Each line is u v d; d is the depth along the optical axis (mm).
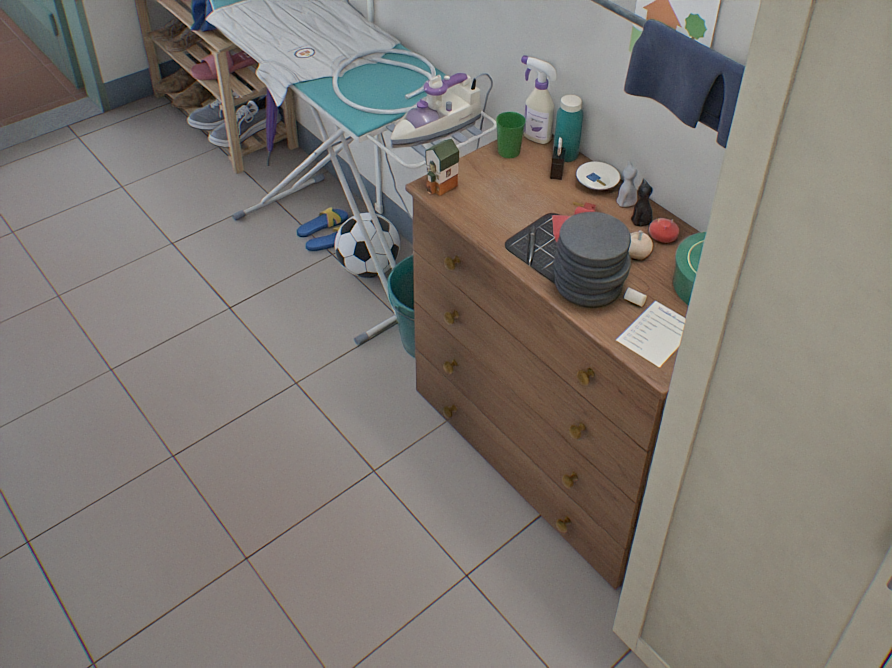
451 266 2255
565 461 2267
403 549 2471
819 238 1315
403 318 2858
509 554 2474
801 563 1625
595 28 2227
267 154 3757
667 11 2026
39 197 3498
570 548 2494
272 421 2767
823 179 1270
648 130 2226
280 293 3170
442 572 2426
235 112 3705
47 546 2437
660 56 1989
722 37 1949
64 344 2960
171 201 3511
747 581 1766
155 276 3206
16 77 4107
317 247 3327
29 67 4173
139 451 2669
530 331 2153
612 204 2284
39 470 2608
